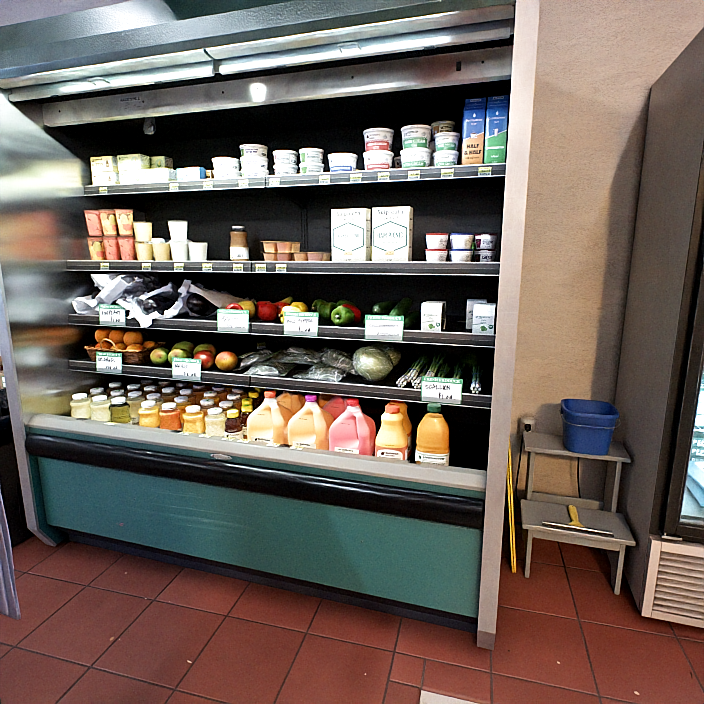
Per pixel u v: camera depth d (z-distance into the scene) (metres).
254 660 1.546
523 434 2.155
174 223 1.905
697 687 1.449
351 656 1.562
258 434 1.823
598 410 2.039
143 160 2.074
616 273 2.158
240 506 1.732
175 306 2.041
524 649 1.589
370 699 1.411
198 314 2.077
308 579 1.703
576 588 1.879
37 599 1.820
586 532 1.822
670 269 1.612
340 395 1.913
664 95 1.795
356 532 1.606
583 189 2.133
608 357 2.235
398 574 1.588
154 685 1.458
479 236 1.650
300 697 1.418
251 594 1.847
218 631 1.665
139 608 1.774
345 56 1.398
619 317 2.189
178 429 1.957
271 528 1.709
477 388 1.644
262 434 1.823
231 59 1.516
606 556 2.078
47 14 2.788
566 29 2.037
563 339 2.279
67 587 1.886
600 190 2.114
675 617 1.658
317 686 1.454
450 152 1.672
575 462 2.373
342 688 1.447
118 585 1.897
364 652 1.578
